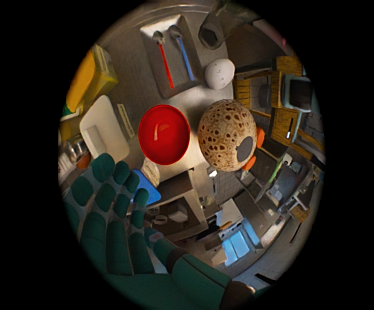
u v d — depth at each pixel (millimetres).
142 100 141
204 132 128
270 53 223
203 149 142
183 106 175
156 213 323
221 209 662
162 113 152
